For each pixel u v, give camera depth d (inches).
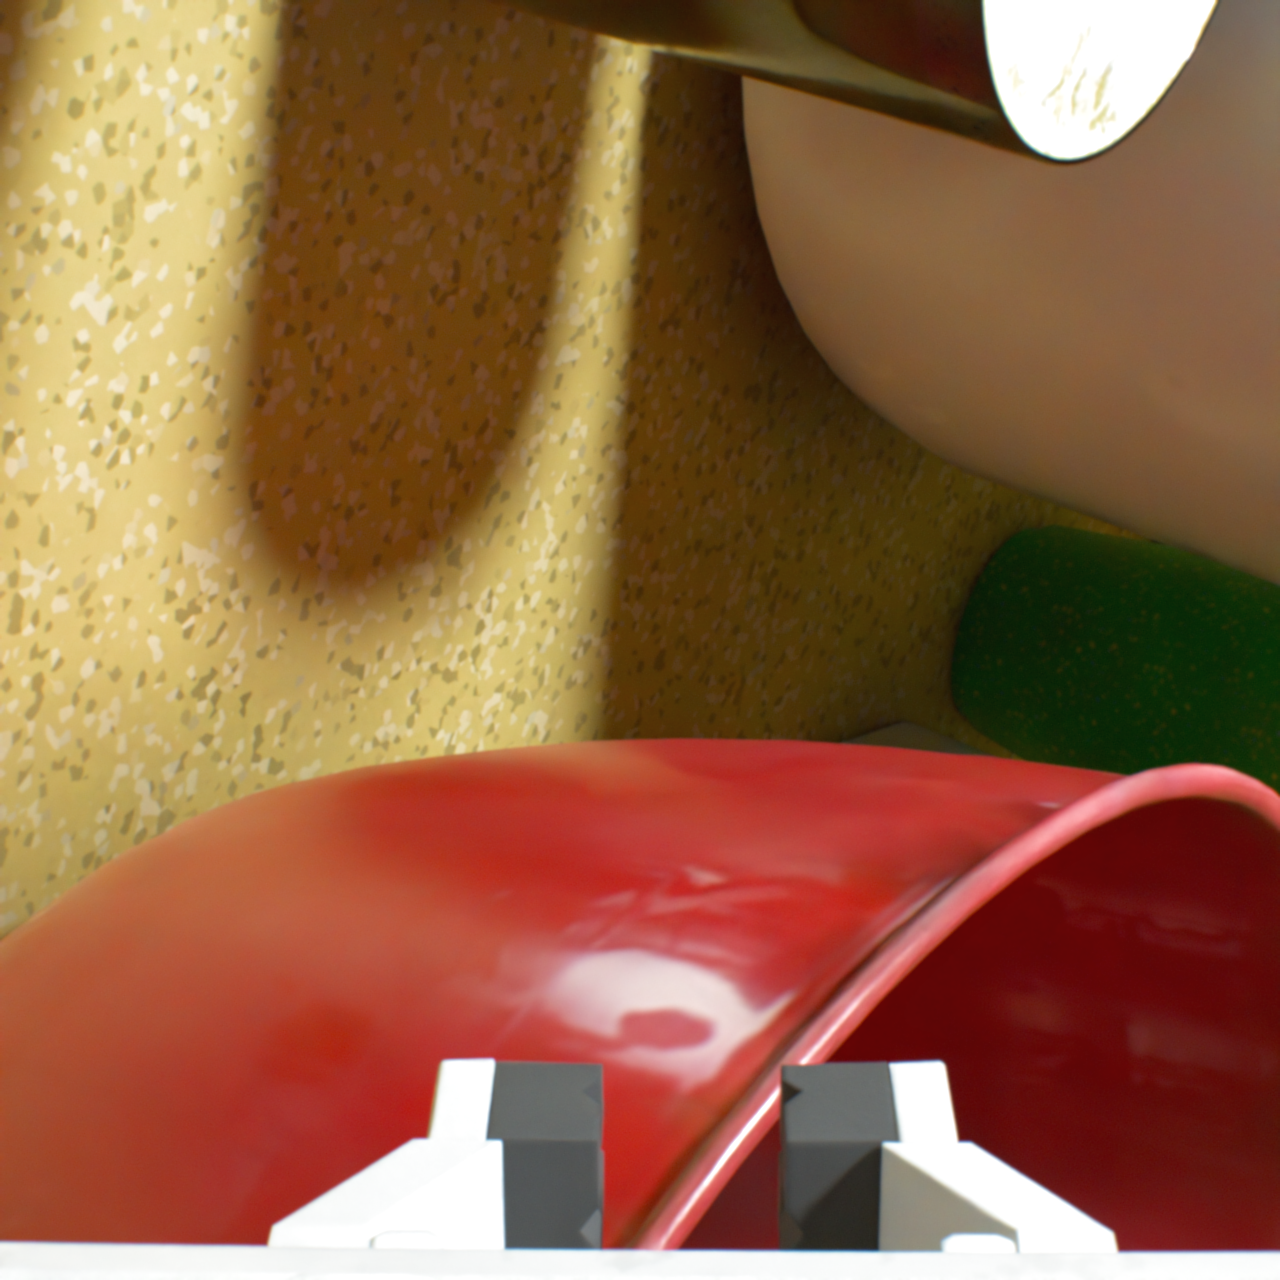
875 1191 10.18
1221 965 18.59
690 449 21.82
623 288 20.38
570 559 20.99
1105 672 25.58
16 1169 13.99
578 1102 10.39
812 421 23.18
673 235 20.67
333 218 17.60
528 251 19.33
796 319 22.45
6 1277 8.64
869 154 19.15
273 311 17.43
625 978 13.19
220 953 14.49
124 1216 13.31
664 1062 12.65
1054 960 19.20
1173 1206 20.13
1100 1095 19.90
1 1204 13.88
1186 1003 19.04
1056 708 25.93
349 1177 12.78
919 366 20.53
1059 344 19.28
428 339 18.76
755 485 22.78
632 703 22.37
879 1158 10.14
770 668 23.97
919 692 26.41
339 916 14.35
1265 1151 19.61
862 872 13.64
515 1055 12.98
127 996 14.57
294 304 17.57
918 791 14.60
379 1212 9.59
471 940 13.78
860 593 24.83
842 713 25.30
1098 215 18.31
